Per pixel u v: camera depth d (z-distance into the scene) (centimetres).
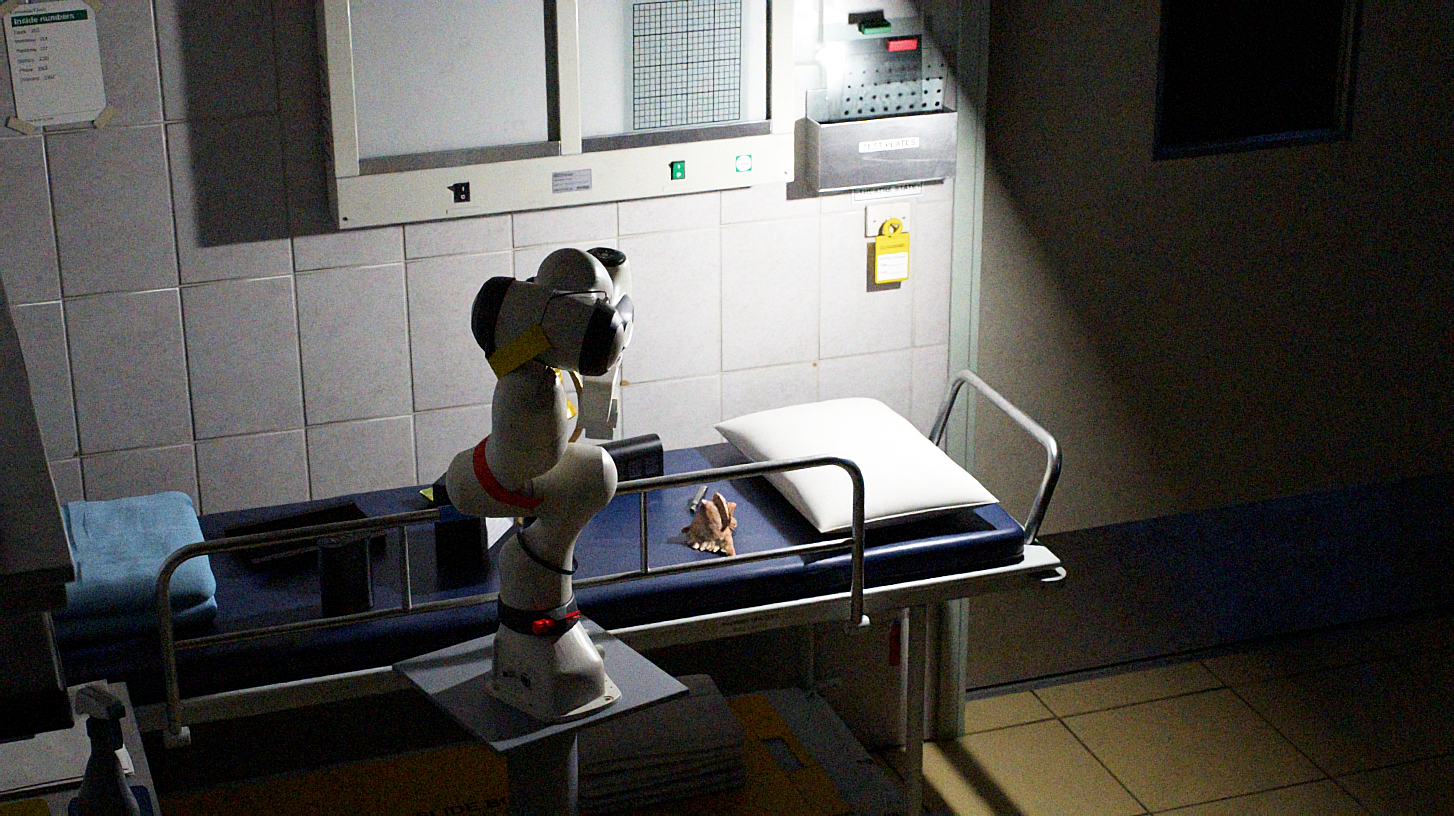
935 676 528.9
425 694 386.2
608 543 437.0
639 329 477.1
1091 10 502.8
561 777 392.2
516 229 461.5
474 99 442.2
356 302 456.3
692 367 483.8
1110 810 507.2
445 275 460.1
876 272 485.8
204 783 481.1
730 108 459.0
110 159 432.1
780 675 515.9
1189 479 552.5
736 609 425.8
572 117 448.2
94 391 446.0
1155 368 538.9
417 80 437.5
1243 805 508.7
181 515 428.5
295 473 464.4
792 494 442.7
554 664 378.2
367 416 465.1
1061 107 508.5
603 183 454.7
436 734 494.1
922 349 499.3
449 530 426.6
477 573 426.2
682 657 506.5
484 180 447.0
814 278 485.6
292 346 455.3
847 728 489.3
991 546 439.9
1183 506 554.6
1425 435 569.9
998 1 495.3
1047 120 508.5
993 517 446.2
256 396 456.4
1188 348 539.9
